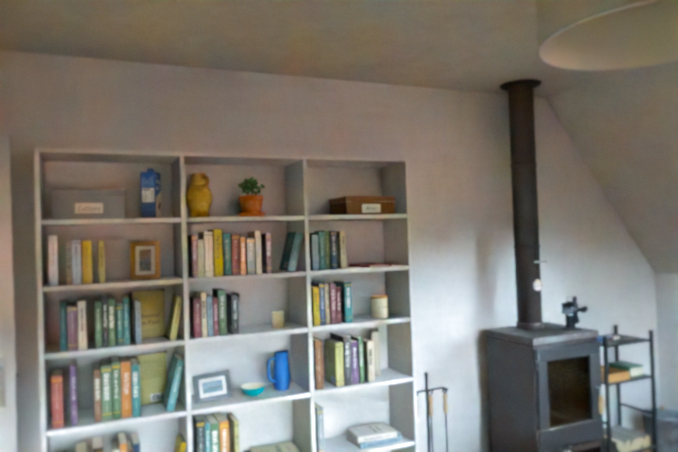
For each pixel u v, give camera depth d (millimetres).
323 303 2933
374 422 3311
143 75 2882
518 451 3289
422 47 2792
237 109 3070
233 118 3060
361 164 3178
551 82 3534
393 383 3053
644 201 3923
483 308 3680
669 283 4217
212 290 2838
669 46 1212
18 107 2654
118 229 2786
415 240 3491
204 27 2436
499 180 3763
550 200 3934
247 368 3021
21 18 2276
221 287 2979
